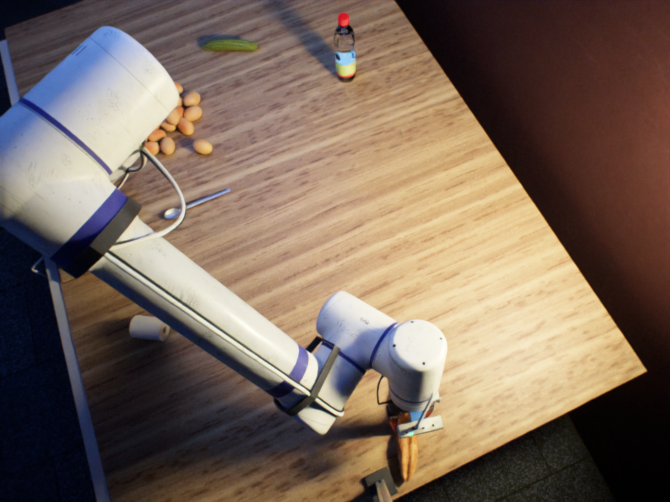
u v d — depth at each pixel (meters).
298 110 1.423
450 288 1.198
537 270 1.205
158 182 1.353
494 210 1.272
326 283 1.218
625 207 1.065
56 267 1.273
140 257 0.613
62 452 1.816
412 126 1.383
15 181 0.519
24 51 1.566
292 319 1.187
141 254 0.614
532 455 1.737
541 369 1.115
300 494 1.041
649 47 0.848
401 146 1.359
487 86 1.432
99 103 0.556
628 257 1.120
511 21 1.199
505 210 1.270
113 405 1.130
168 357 1.167
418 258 1.232
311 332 1.173
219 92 1.462
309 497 1.038
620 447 1.498
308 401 0.767
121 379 1.152
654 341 1.146
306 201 1.308
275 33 1.541
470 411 1.088
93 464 1.086
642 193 1.000
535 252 1.223
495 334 1.150
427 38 1.695
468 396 1.100
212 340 0.684
